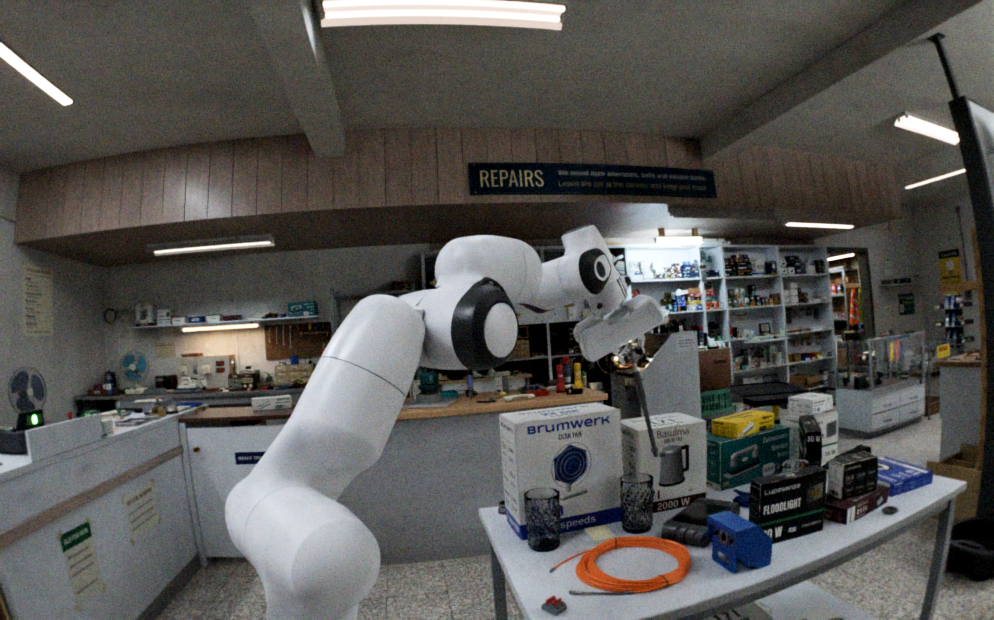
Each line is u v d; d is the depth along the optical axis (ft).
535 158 12.442
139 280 15.078
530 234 16.646
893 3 5.966
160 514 6.664
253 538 1.381
